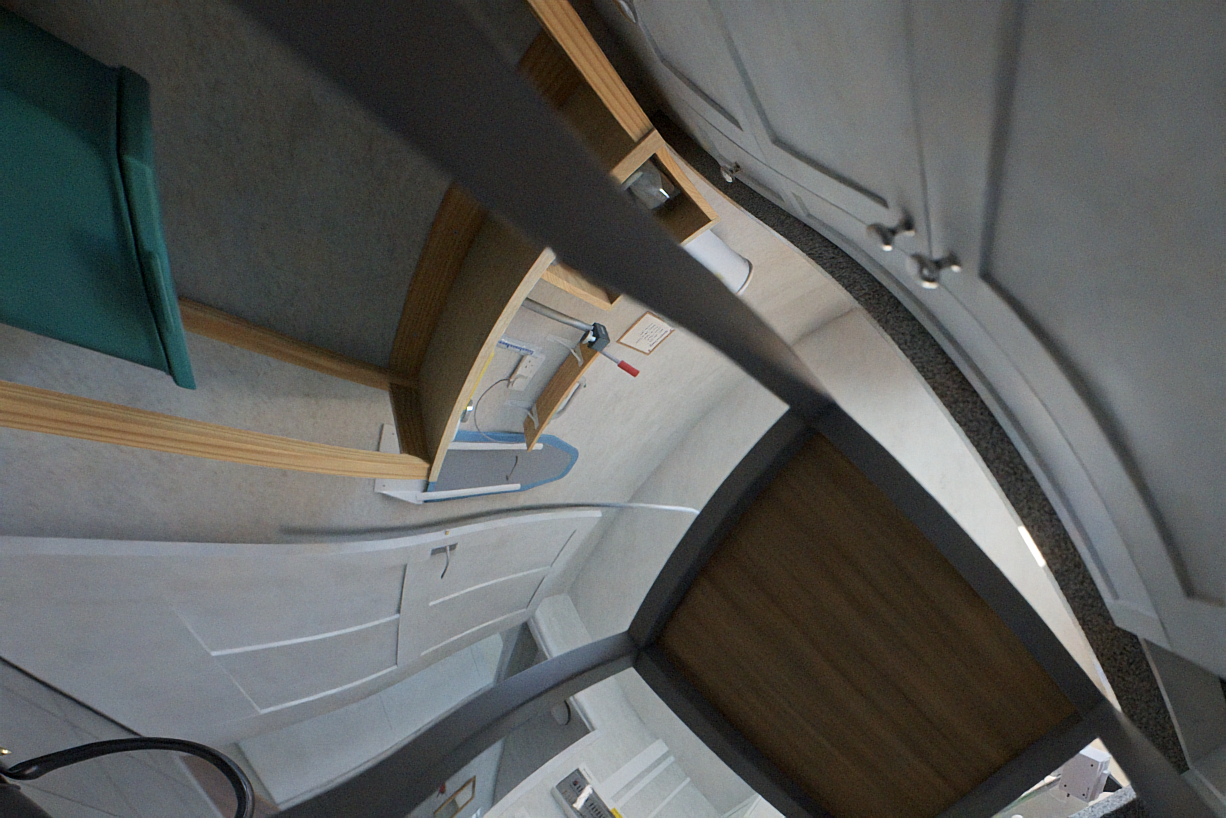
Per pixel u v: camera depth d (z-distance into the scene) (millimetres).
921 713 440
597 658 307
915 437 1646
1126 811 558
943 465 1703
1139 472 210
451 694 1128
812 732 448
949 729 448
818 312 1217
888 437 1642
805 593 389
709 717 414
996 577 355
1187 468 163
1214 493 156
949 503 1776
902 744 454
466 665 1332
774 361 182
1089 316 129
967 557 348
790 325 1211
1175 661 453
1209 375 100
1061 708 439
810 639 407
